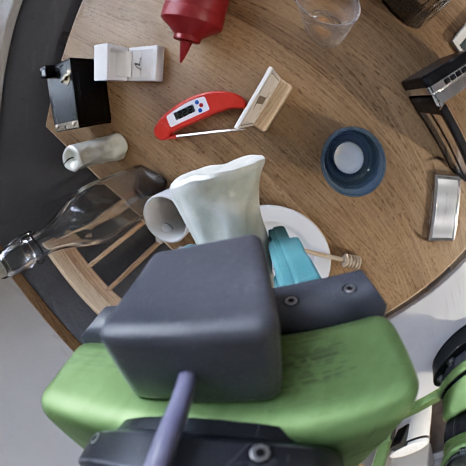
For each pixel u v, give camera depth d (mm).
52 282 867
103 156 390
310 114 240
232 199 114
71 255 610
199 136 341
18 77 493
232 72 269
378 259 252
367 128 202
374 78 167
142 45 314
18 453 444
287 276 86
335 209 270
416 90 113
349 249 277
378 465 141
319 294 56
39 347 702
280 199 313
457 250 149
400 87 147
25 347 679
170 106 343
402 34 99
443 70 55
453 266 503
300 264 89
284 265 94
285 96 229
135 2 278
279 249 109
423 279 206
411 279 222
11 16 315
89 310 870
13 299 754
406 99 148
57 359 706
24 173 804
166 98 340
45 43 468
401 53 119
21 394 579
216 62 273
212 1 185
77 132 482
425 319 222
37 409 572
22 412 543
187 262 56
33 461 448
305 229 293
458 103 77
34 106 616
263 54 235
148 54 297
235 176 107
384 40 127
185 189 121
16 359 640
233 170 106
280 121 266
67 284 892
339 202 263
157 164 407
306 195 288
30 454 461
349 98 201
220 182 109
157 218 364
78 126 361
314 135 249
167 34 286
